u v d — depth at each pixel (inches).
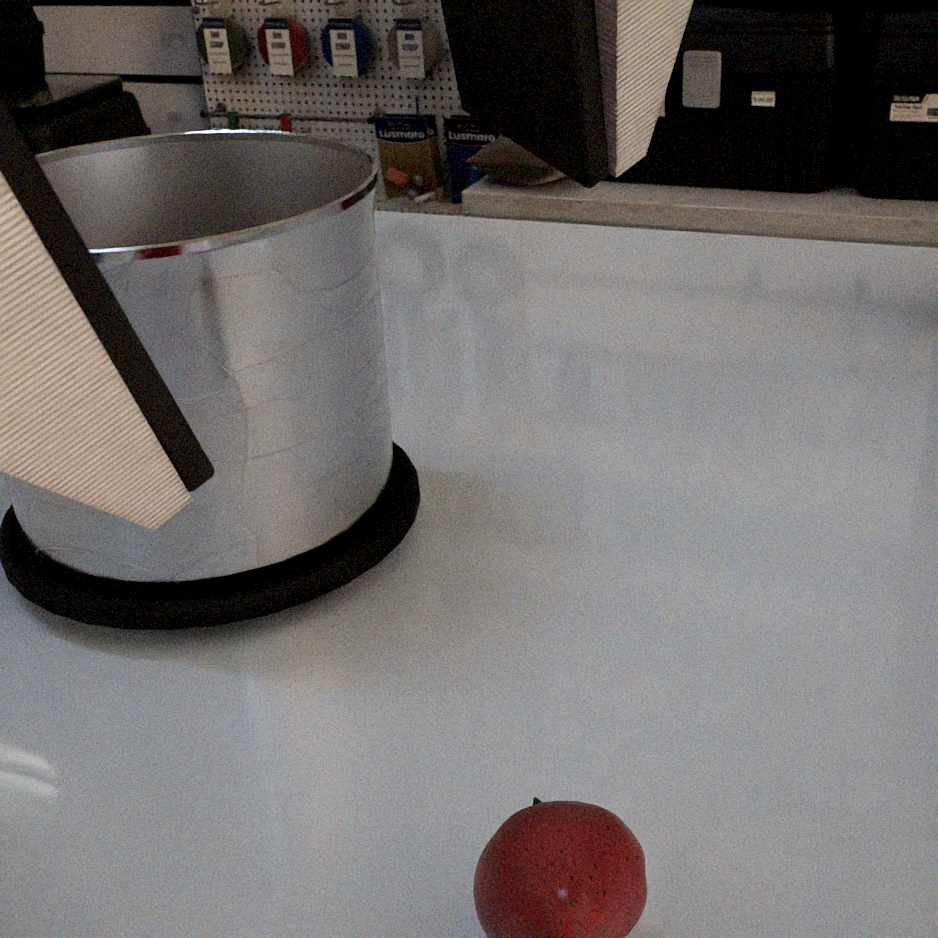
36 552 10.47
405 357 15.21
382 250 18.93
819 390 13.77
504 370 14.71
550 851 6.34
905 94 49.93
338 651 9.97
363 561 10.46
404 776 8.65
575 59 2.75
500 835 6.69
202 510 9.68
